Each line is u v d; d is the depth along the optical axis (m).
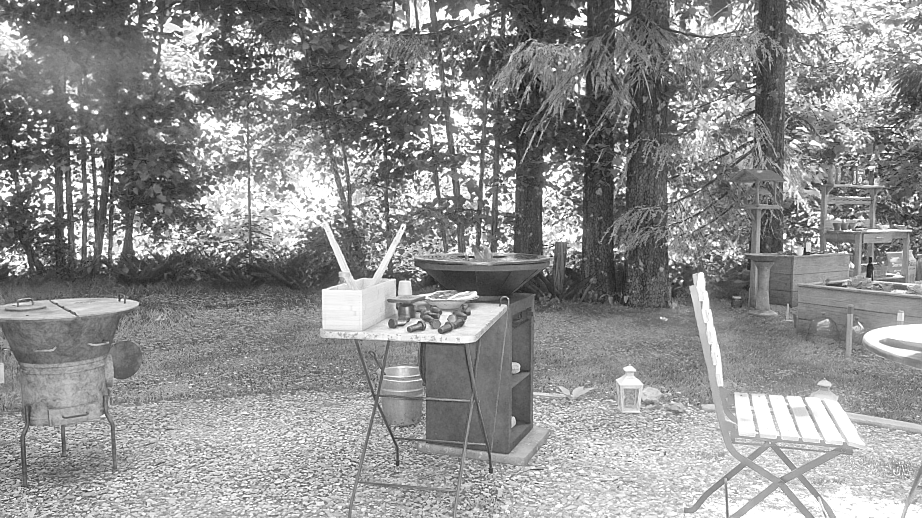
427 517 2.561
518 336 3.443
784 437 2.037
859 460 3.092
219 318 6.856
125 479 2.899
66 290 8.739
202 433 3.475
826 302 5.963
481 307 2.874
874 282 6.089
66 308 2.836
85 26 8.910
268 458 3.144
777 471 2.972
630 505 2.653
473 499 2.701
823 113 14.532
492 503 2.677
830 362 5.002
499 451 3.095
